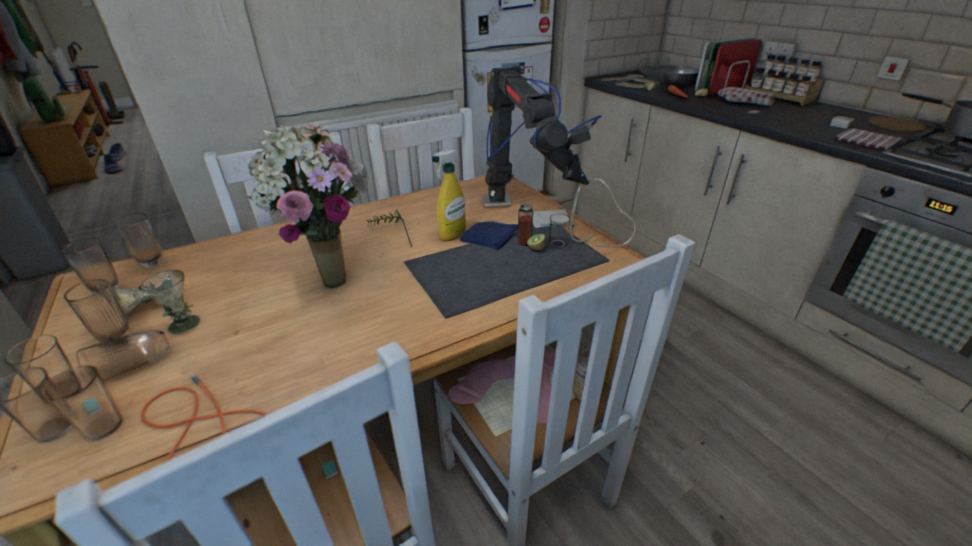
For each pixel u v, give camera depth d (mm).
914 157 1534
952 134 1742
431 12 2007
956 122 1594
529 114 1170
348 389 625
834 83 2100
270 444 588
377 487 776
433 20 2028
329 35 1840
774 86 2203
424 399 1842
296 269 1290
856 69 2013
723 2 2416
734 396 1834
